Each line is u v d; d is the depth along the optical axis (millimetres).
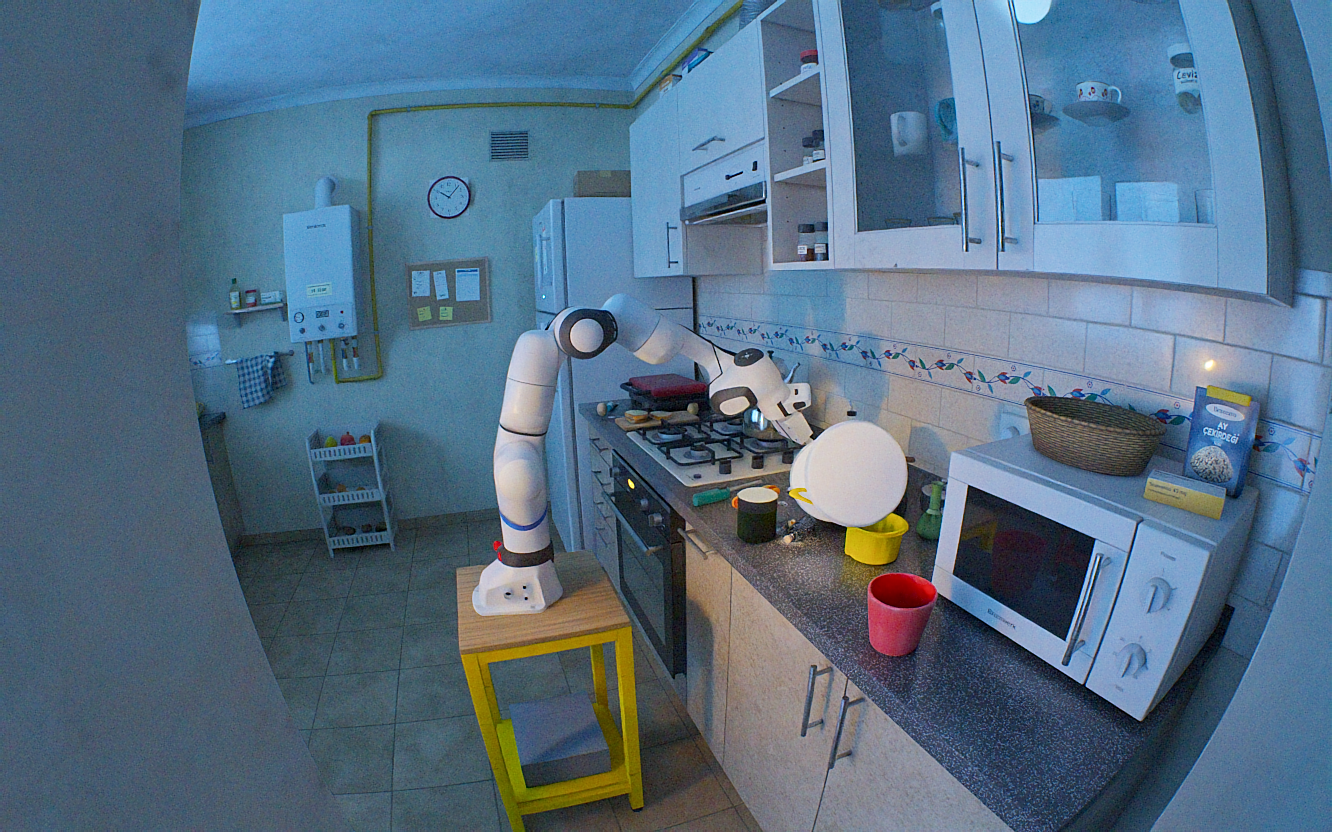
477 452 3371
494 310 3221
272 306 2648
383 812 1268
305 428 2972
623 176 2453
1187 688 492
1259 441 523
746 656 1185
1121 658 490
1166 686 467
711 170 1659
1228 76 299
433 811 1306
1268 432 505
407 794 1356
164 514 64
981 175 728
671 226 2003
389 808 1288
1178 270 450
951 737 554
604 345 1130
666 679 1972
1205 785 279
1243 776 237
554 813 1345
